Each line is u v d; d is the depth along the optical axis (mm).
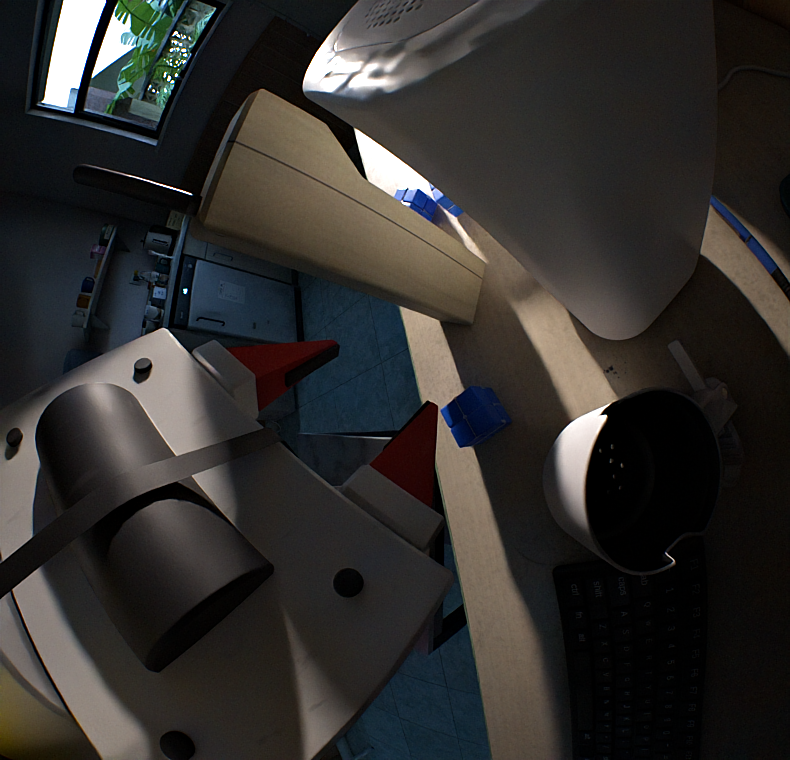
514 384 267
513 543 240
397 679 1088
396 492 82
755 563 90
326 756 1039
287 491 66
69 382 68
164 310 1402
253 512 60
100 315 1503
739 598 89
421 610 50
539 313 258
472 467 284
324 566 54
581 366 226
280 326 1900
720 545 119
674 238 93
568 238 79
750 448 120
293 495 65
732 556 108
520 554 233
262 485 65
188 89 1159
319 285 1999
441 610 408
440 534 433
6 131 668
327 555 56
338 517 64
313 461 640
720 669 71
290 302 2031
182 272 1530
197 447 68
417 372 349
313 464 639
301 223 167
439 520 77
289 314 1987
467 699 824
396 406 1377
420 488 88
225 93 1261
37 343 1138
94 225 1583
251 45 1050
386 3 57
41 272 1224
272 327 1853
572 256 89
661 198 67
